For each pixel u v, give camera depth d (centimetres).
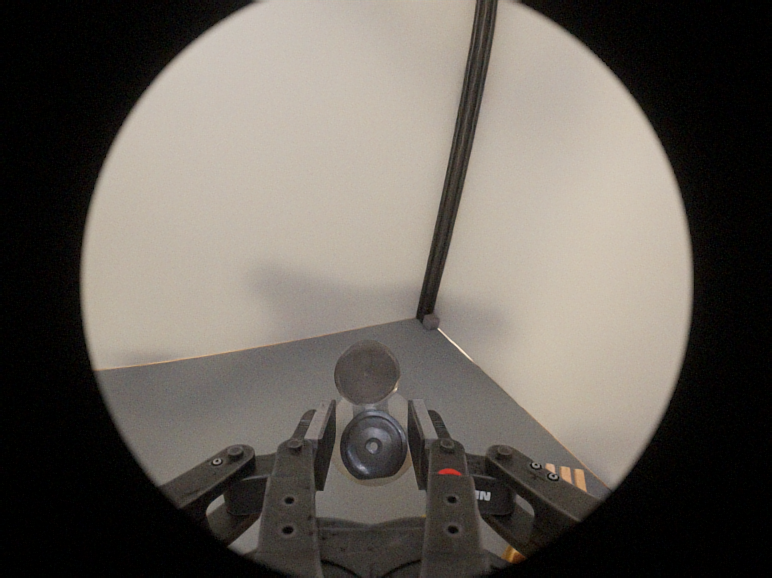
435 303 65.3
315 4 31.1
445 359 55.2
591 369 34.9
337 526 5.7
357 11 33.9
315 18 32.1
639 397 29.1
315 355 51.0
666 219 25.4
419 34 39.3
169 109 29.3
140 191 31.6
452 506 5.6
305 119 38.0
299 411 39.5
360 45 36.5
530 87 38.2
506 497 7.6
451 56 43.4
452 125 49.7
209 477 6.6
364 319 60.5
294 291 49.4
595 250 33.5
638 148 26.9
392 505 29.3
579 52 30.0
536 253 41.4
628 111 26.7
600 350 33.8
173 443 30.7
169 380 39.6
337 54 35.8
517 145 42.0
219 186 36.5
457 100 47.8
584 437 35.7
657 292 27.2
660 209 25.9
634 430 29.2
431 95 45.1
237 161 36.2
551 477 6.8
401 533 5.4
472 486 6.2
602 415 33.5
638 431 28.7
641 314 29.0
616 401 31.8
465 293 56.1
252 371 45.0
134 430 30.2
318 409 11.6
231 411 37.2
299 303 51.0
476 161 50.1
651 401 27.5
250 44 30.3
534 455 37.0
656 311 27.4
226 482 6.7
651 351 27.9
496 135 45.3
